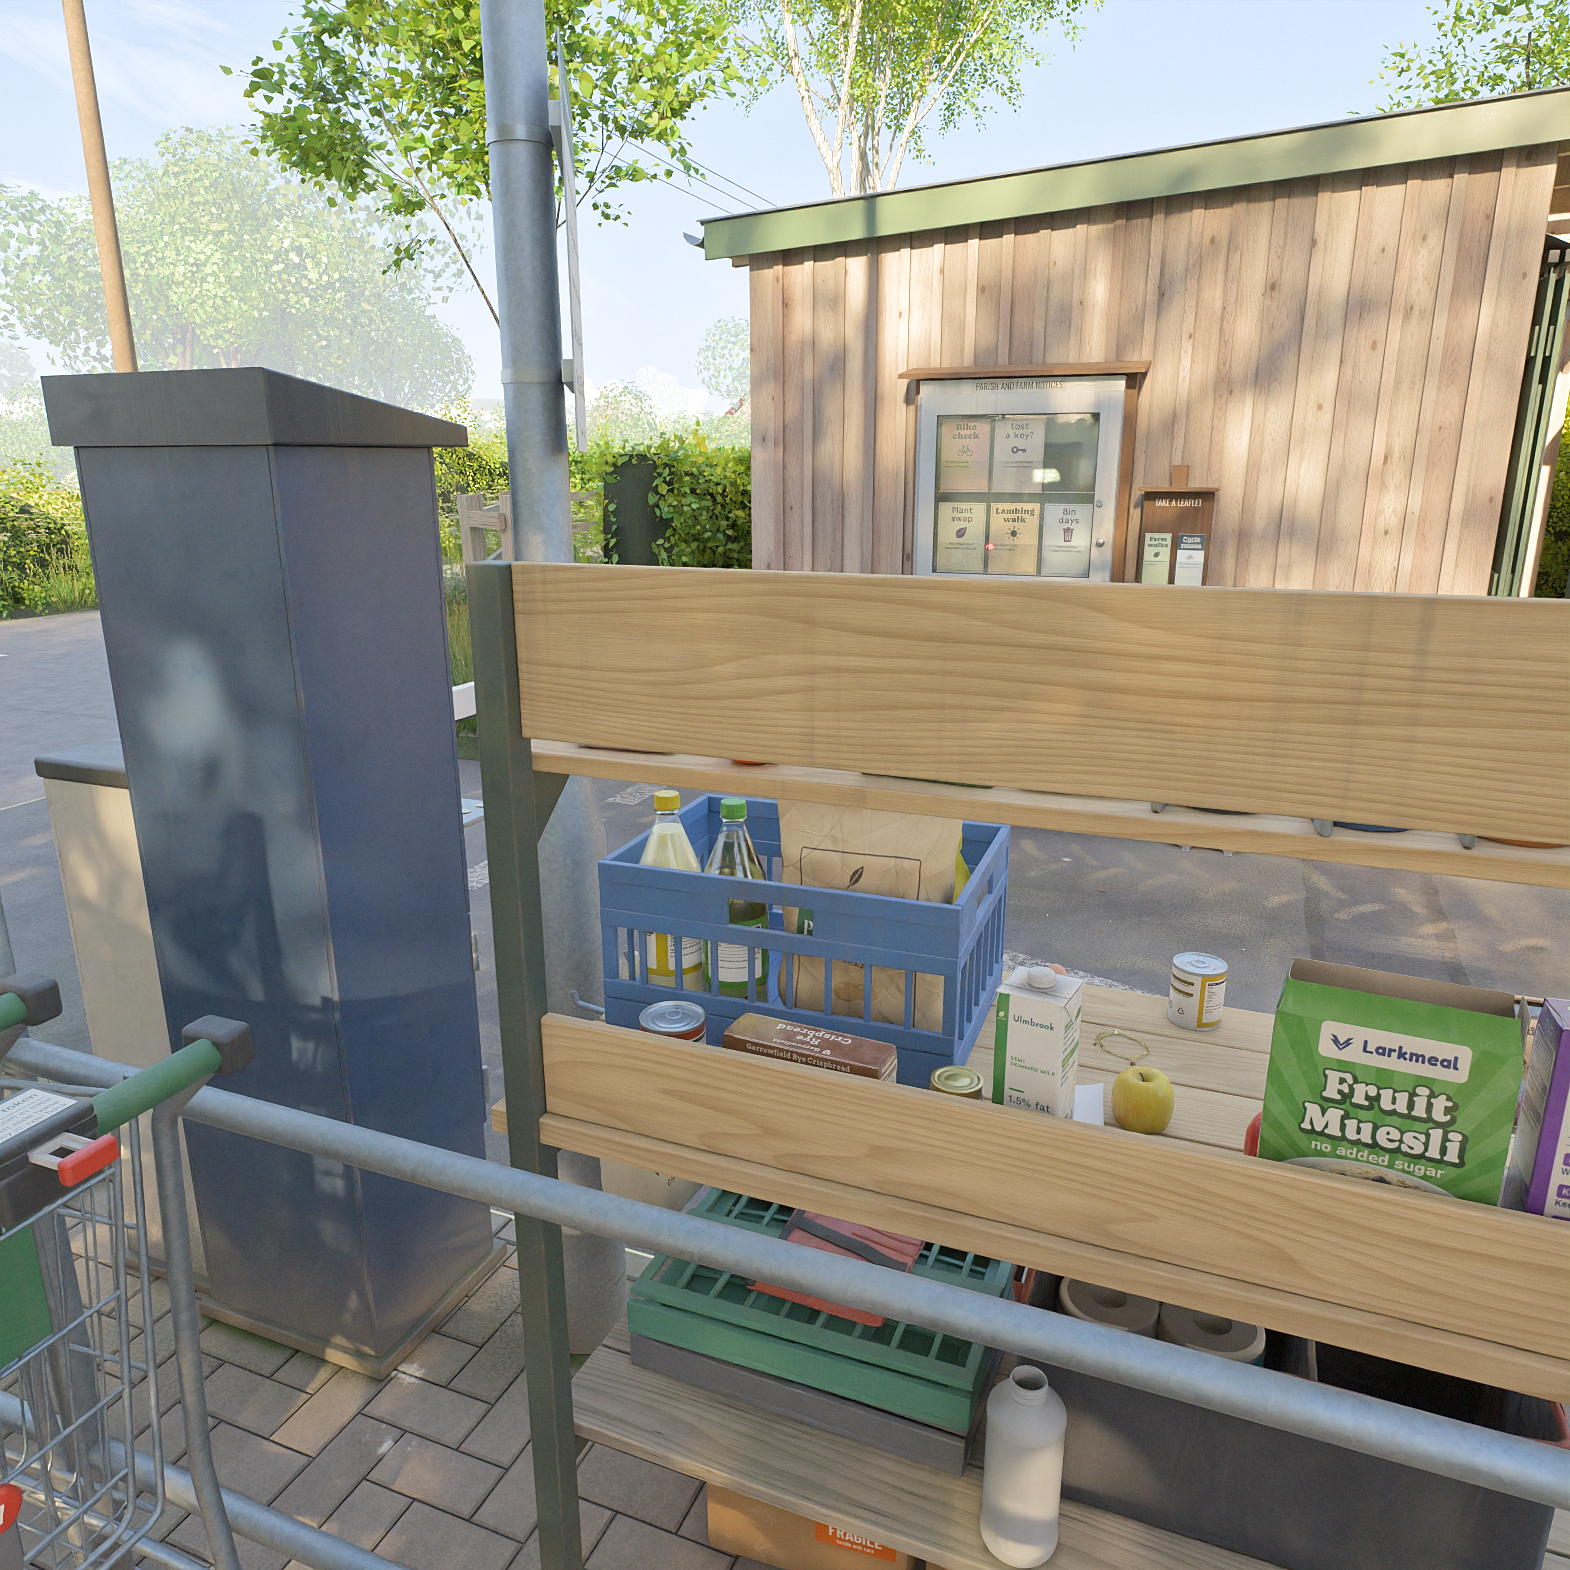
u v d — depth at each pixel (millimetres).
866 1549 1599
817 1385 1437
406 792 1922
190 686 1773
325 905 1781
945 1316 937
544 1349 1386
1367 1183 987
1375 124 4036
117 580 1776
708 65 7650
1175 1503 1296
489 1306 2179
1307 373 4397
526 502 1690
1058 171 4454
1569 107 3824
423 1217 2082
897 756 1042
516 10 1520
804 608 1040
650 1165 1259
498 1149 2675
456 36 6398
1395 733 881
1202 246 4436
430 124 6928
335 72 7274
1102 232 4556
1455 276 4156
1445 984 995
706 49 7787
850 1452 1421
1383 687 876
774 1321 1465
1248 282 4408
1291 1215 1009
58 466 47678
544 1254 1347
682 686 1108
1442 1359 976
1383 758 889
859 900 1327
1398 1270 985
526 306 1616
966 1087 1181
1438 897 4206
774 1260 995
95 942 2101
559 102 1468
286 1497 1778
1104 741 967
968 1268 1581
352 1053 1866
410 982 1981
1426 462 4334
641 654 1117
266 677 1708
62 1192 864
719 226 5014
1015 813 1038
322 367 47407
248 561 1665
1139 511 4751
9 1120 854
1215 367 4524
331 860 1778
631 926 1448
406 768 1916
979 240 4737
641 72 7330
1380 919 4007
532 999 1267
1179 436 4623
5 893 4272
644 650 1114
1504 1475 791
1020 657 976
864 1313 1472
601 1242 2014
